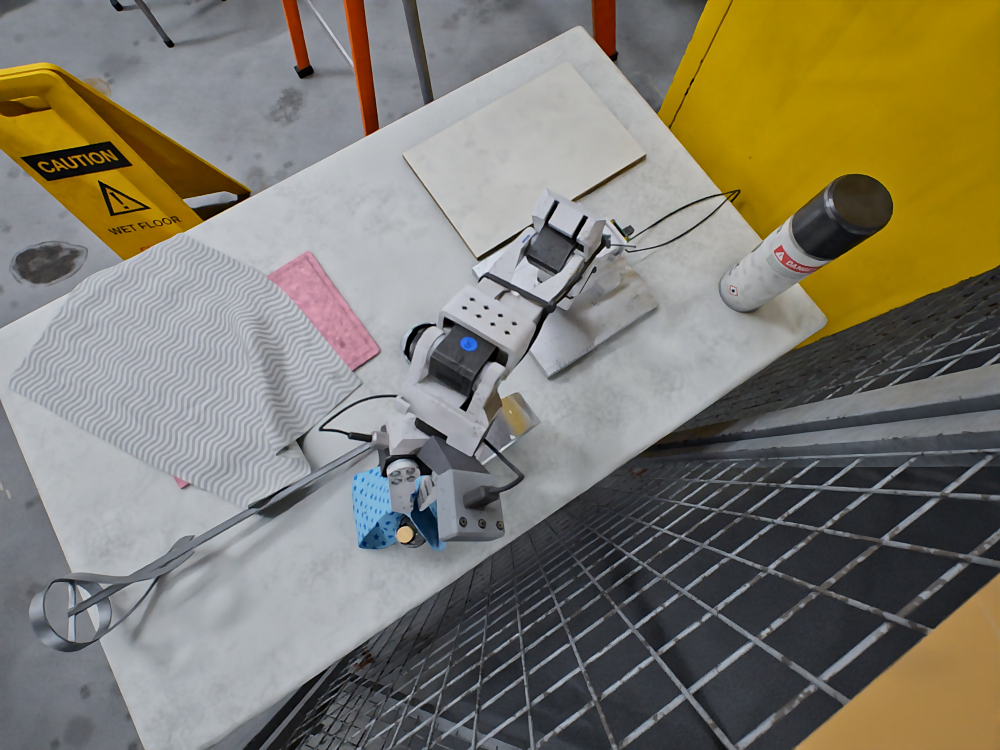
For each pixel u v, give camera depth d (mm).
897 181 467
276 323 563
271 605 498
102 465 530
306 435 539
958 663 104
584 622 1174
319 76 1539
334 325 565
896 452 348
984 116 382
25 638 1154
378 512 441
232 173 1454
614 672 1149
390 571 507
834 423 434
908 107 424
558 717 1126
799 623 1178
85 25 1577
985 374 320
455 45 1572
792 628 1175
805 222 419
